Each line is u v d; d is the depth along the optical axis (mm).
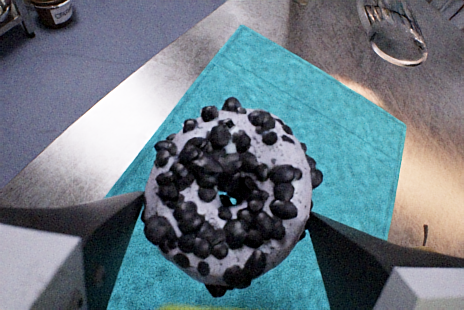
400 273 65
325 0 434
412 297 59
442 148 362
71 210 77
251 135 114
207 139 111
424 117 377
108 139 247
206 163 106
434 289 60
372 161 311
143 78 283
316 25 396
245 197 119
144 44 1432
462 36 542
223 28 343
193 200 107
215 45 327
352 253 87
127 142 251
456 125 394
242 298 217
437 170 341
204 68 309
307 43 373
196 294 210
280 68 333
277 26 372
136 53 1395
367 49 406
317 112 319
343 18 425
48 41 1294
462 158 366
